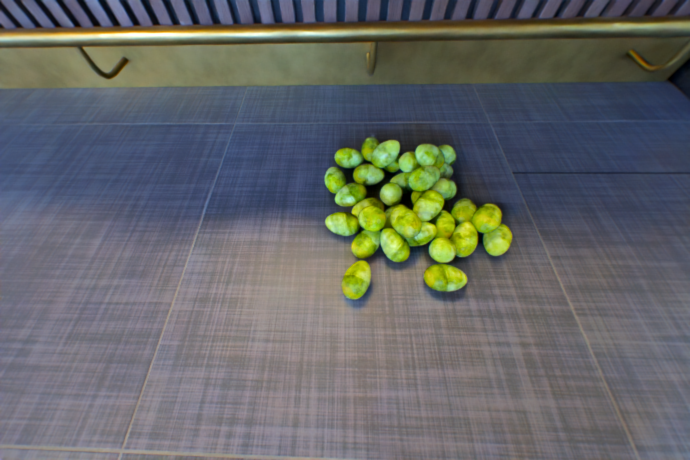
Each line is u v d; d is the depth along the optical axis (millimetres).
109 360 357
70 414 326
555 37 485
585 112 604
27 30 505
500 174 513
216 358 355
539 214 462
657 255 416
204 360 354
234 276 416
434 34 483
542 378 333
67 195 514
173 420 320
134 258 438
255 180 522
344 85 688
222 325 378
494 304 383
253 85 696
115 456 304
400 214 386
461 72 654
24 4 564
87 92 702
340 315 380
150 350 363
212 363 352
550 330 362
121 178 534
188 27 494
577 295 386
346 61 639
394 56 626
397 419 315
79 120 639
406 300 389
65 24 578
